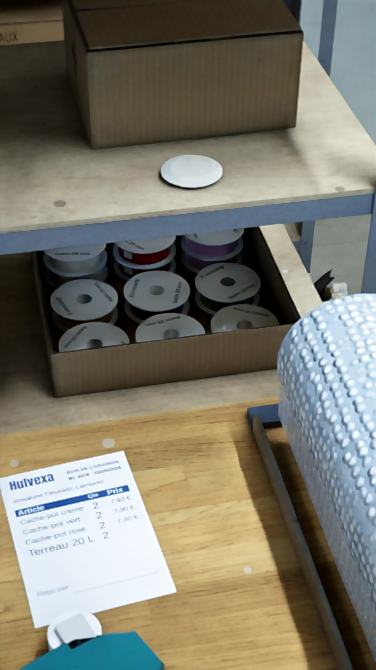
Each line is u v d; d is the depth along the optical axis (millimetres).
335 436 1051
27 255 1629
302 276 1593
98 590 1105
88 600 1095
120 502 1197
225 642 1059
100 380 1380
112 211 1144
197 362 1395
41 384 1406
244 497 1205
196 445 1267
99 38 1179
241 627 1072
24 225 1123
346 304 1148
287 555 1142
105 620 1078
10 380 1411
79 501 1197
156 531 1166
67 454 1254
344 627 1073
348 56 3119
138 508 1190
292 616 1083
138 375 1388
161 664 997
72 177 1196
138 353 1364
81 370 1363
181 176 1180
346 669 1007
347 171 1210
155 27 1201
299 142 1260
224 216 1168
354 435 1029
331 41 2570
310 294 1559
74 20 1229
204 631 1068
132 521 1176
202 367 1402
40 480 1221
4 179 1192
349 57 3122
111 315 1499
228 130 1267
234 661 1042
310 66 1414
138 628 1071
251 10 1238
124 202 1158
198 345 1376
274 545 1153
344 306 1147
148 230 1159
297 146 1253
